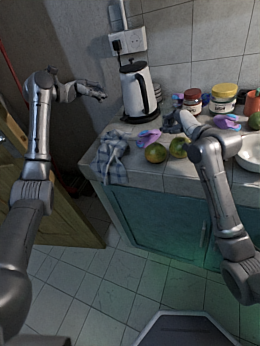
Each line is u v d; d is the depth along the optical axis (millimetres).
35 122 499
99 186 857
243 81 821
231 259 434
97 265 1342
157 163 654
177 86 945
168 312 857
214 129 497
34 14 955
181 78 909
